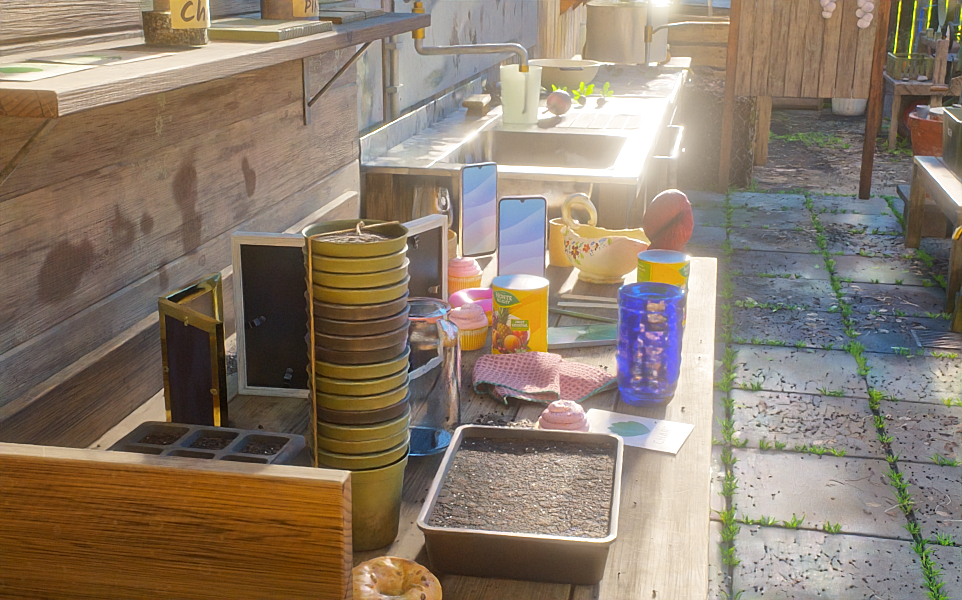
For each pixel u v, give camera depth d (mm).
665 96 4033
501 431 1230
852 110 9867
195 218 1608
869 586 2597
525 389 1450
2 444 790
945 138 5288
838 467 3185
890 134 8164
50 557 789
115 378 1351
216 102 1651
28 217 1223
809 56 6466
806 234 5773
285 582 762
